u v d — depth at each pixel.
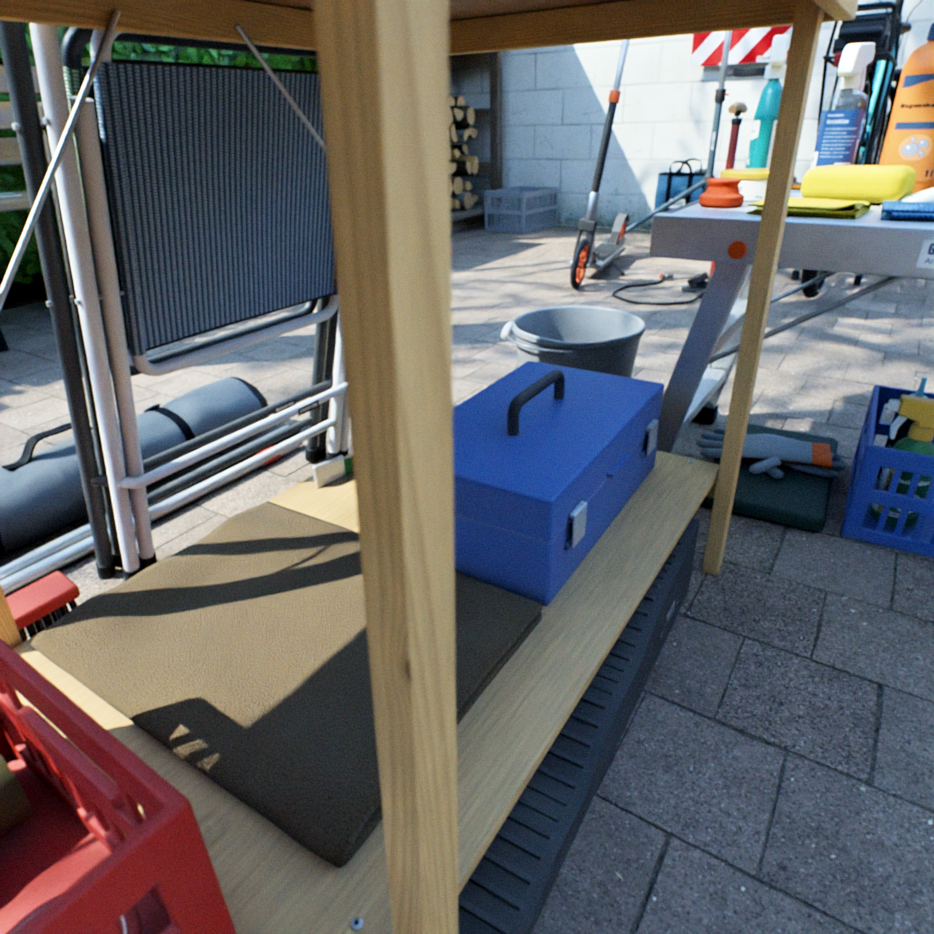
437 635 0.272
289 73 0.848
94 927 0.280
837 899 0.586
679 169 3.787
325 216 1.019
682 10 0.756
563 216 4.372
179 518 1.188
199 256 0.863
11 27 0.598
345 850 0.440
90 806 0.441
